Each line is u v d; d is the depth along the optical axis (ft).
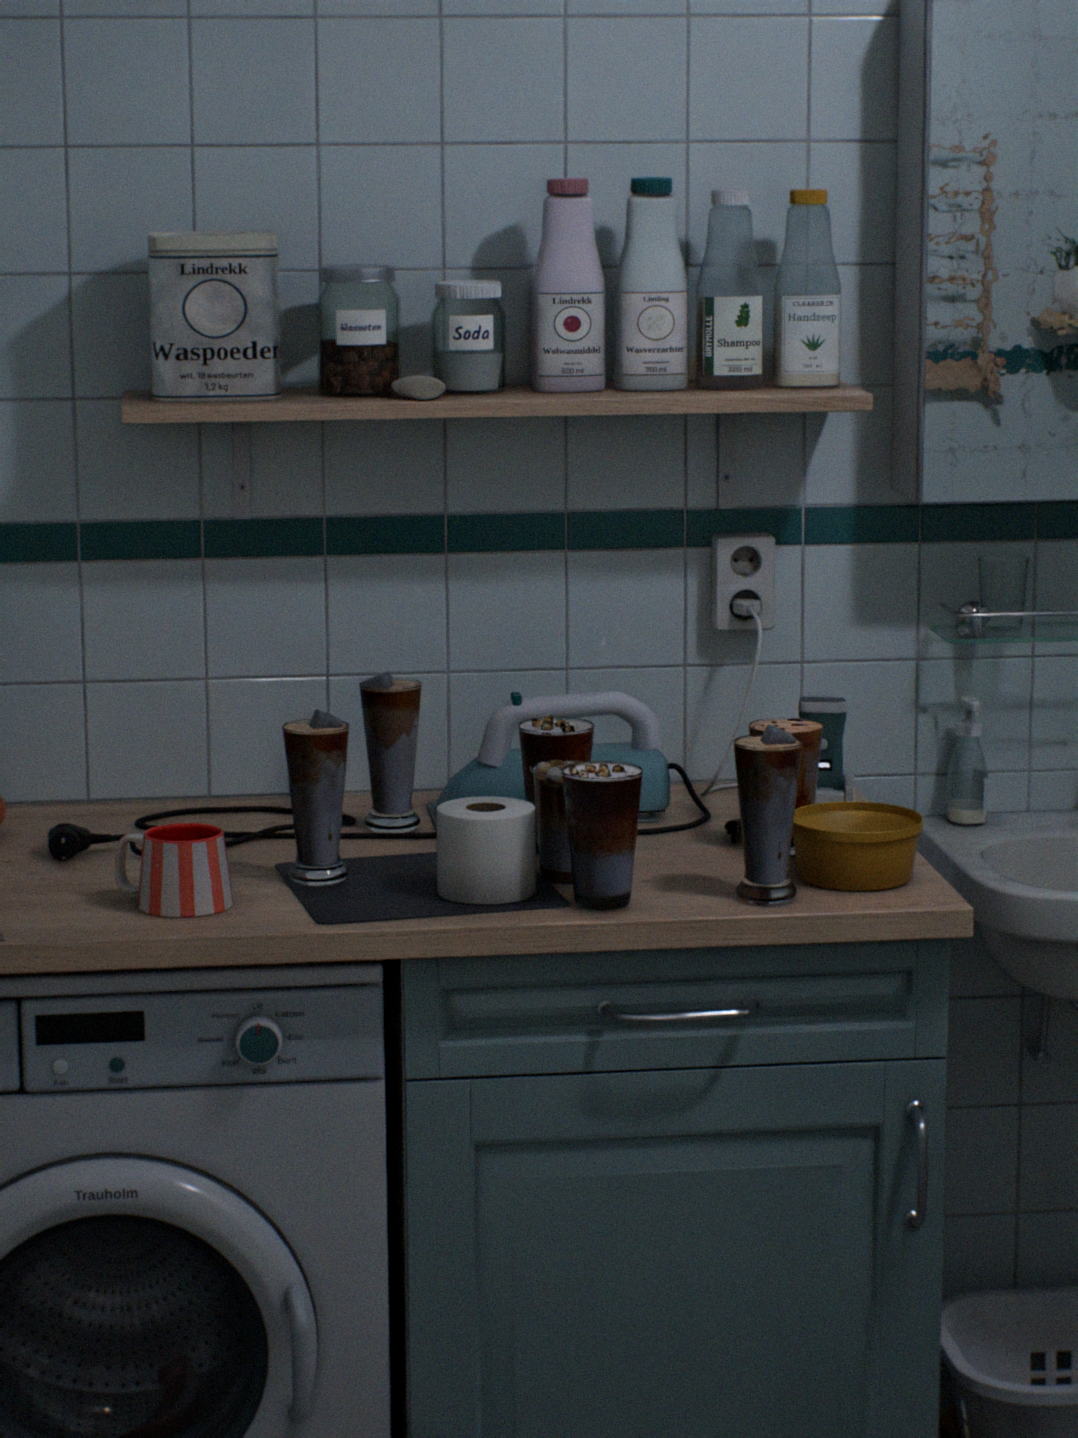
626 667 12.798
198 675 12.586
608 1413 11.304
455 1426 11.238
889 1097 11.187
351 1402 11.189
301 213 12.270
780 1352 11.337
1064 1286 13.179
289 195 12.250
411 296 12.386
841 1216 11.261
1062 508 12.881
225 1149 10.943
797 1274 11.284
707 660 12.828
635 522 12.677
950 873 12.349
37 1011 10.749
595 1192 11.128
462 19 12.196
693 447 12.644
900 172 12.435
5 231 12.147
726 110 12.390
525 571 12.662
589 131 12.341
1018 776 13.090
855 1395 11.423
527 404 11.853
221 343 11.798
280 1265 10.918
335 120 12.214
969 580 12.895
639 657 12.791
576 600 12.712
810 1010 11.101
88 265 12.211
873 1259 11.326
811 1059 11.123
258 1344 11.008
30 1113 10.832
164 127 12.141
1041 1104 13.403
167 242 11.707
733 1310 11.282
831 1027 11.112
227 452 12.422
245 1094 10.912
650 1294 11.231
